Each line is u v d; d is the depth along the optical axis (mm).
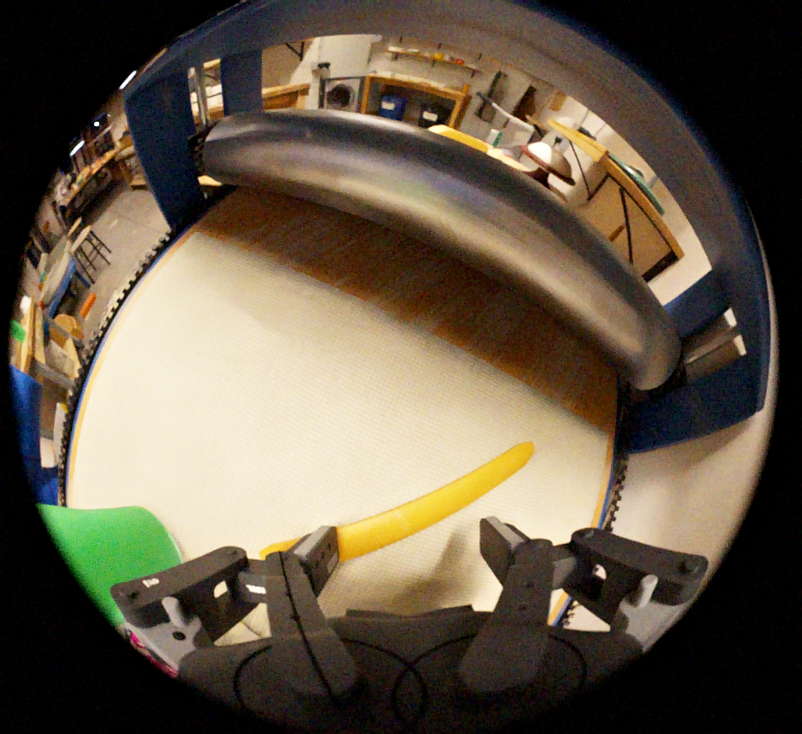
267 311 163
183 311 148
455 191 126
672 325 121
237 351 148
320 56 575
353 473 136
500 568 62
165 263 160
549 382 189
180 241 173
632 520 135
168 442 112
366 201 152
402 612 102
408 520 122
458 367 175
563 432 173
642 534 108
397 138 117
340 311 173
